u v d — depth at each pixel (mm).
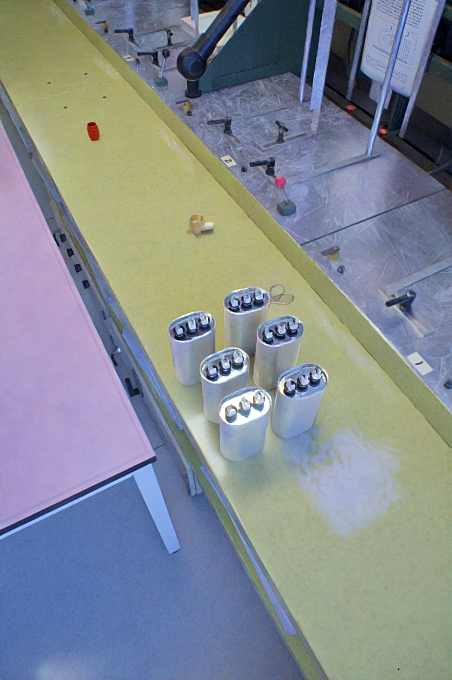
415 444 731
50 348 889
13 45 1596
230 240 1000
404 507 673
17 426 793
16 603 1268
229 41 1189
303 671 941
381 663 559
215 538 1383
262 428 654
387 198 998
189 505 1440
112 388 839
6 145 1297
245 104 1226
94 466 754
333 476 701
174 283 926
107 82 1424
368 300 826
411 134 1466
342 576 619
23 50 1569
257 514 667
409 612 592
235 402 637
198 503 1444
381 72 1113
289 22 1229
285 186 1009
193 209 1060
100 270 968
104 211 1054
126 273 941
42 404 818
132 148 1204
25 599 1275
